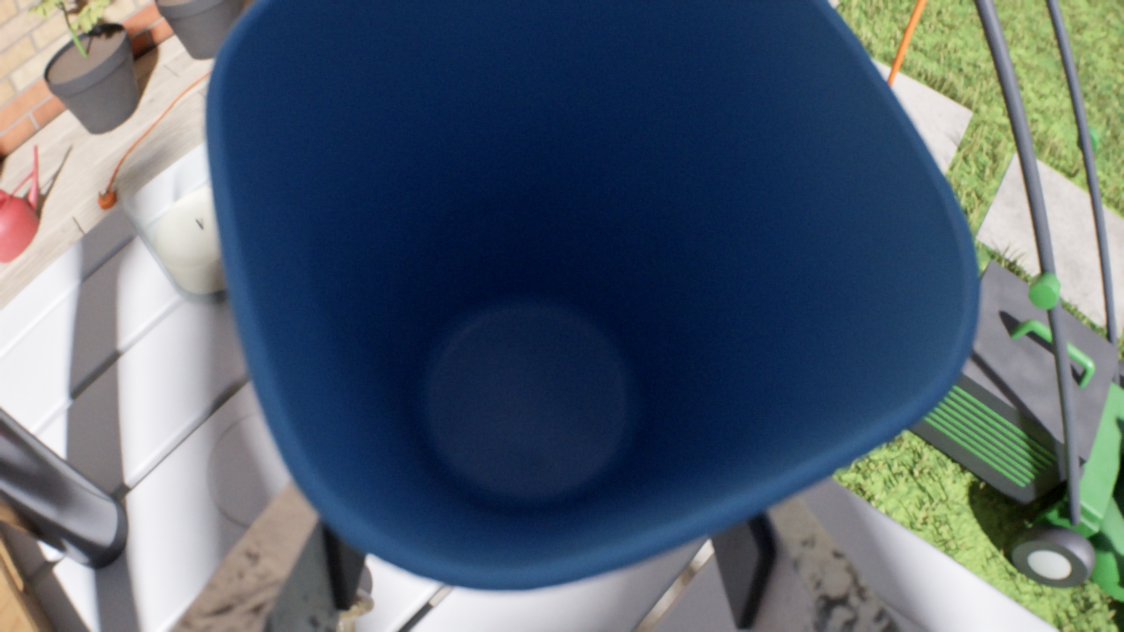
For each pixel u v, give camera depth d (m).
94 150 1.585
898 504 1.089
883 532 0.352
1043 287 0.687
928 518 1.072
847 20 1.924
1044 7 2.153
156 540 0.340
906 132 0.064
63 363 0.404
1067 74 0.804
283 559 0.070
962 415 1.007
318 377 0.065
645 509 0.067
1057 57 1.909
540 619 0.329
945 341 0.058
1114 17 2.216
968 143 1.588
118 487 0.357
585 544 0.053
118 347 0.414
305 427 0.051
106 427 0.379
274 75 0.067
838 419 0.066
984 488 1.098
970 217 1.419
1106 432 0.970
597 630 0.326
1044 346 0.979
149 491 0.357
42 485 0.266
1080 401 0.919
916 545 0.347
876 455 1.143
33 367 0.401
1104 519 0.918
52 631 0.289
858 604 0.069
